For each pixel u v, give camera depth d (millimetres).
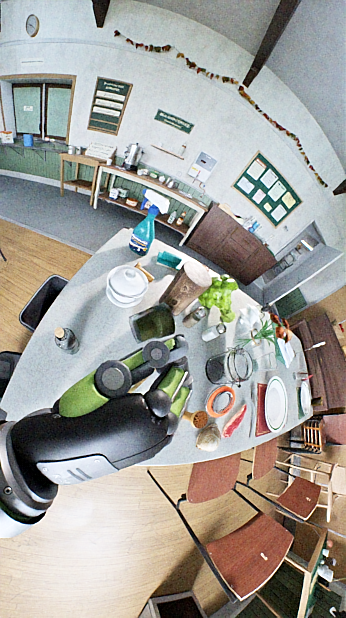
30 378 158
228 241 1920
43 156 995
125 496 375
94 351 255
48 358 196
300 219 1467
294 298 2298
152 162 1368
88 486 336
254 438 296
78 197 1649
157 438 55
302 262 2139
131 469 515
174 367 92
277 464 861
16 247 791
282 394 443
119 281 282
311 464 642
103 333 284
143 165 1411
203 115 698
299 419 446
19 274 740
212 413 248
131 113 711
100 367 66
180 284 299
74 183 1361
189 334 394
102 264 370
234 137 864
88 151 1053
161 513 348
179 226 1980
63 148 986
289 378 572
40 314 513
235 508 447
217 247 2061
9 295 636
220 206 1542
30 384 153
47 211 1186
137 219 1989
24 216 958
